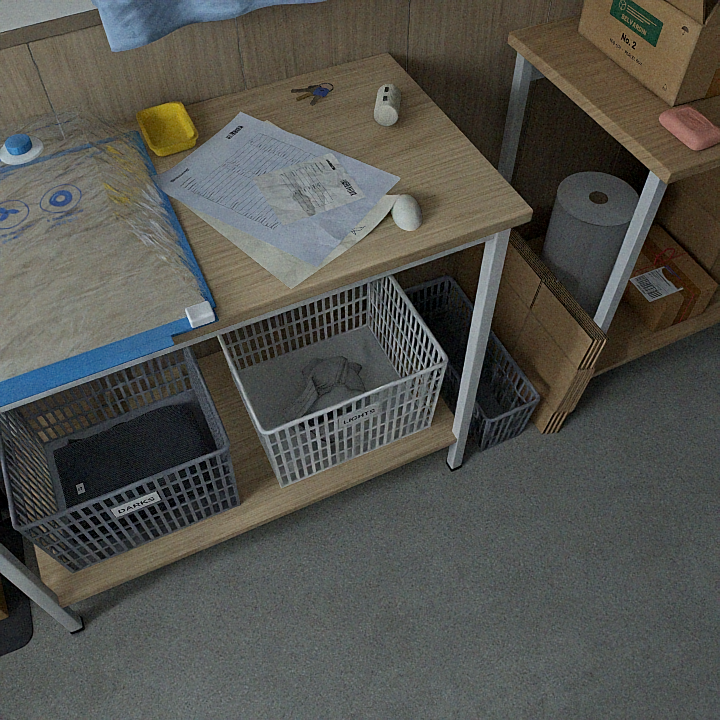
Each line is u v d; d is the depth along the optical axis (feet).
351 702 4.266
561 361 4.907
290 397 5.042
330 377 4.905
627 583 4.680
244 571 4.767
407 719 4.204
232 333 5.262
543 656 4.410
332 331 5.302
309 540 4.895
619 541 4.857
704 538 4.857
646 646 4.433
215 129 3.595
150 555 4.362
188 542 4.412
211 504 4.379
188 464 3.858
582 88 3.899
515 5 4.164
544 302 4.905
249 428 4.904
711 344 5.872
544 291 4.870
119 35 2.972
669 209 5.496
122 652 4.451
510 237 5.123
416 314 4.475
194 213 3.216
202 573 4.760
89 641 4.493
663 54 3.681
